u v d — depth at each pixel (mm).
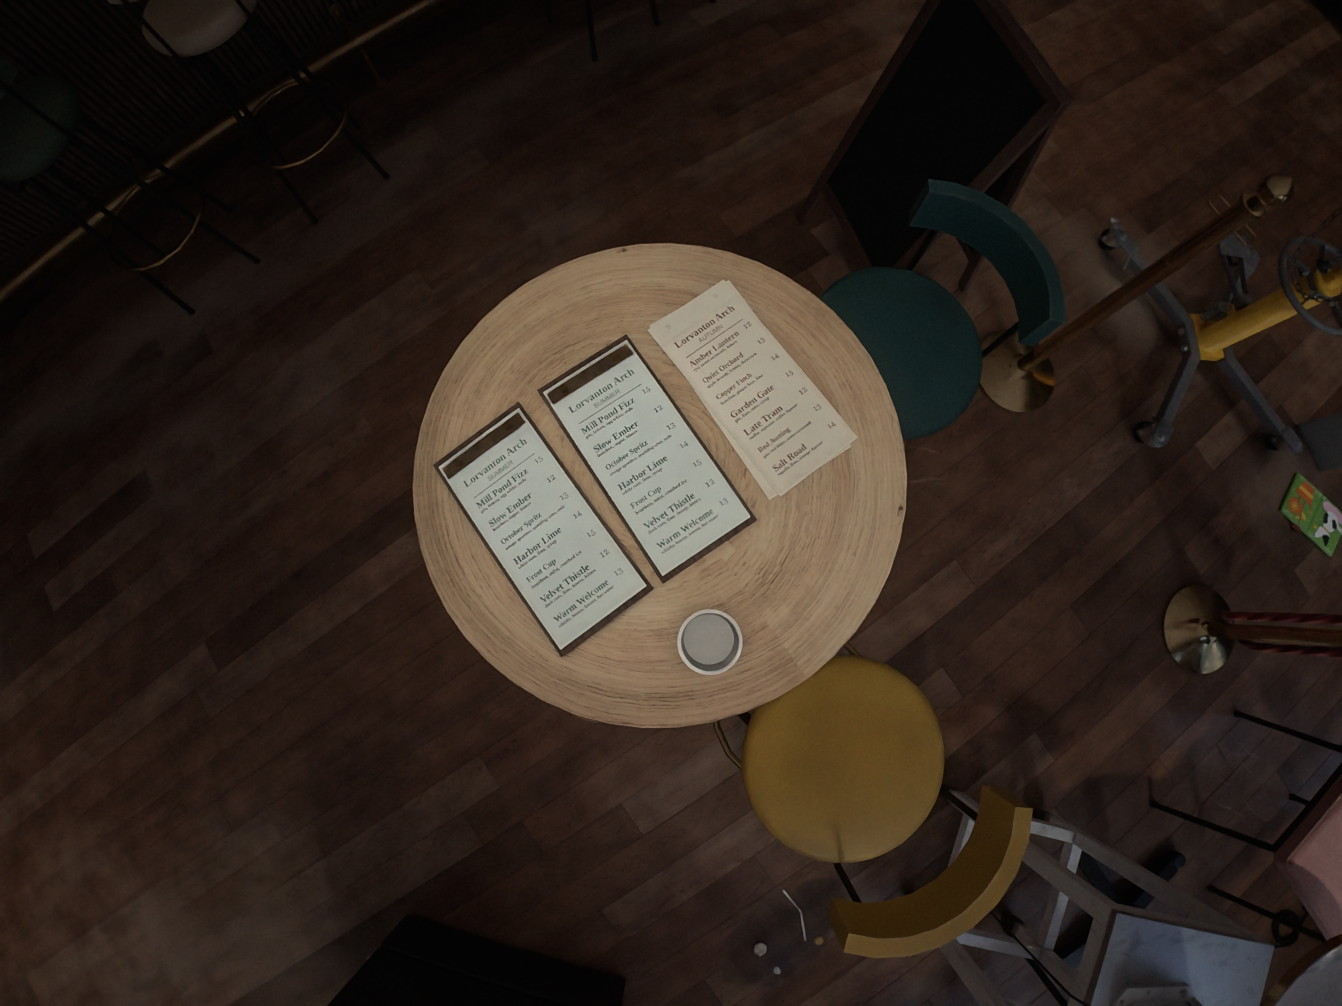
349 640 1664
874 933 651
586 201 1899
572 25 2049
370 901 1534
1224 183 1912
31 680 1647
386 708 1630
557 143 1945
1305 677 1597
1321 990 796
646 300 699
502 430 664
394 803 1583
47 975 1479
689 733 1612
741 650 630
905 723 889
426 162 1944
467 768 1601
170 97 1707
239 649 1661
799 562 645
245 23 1254
